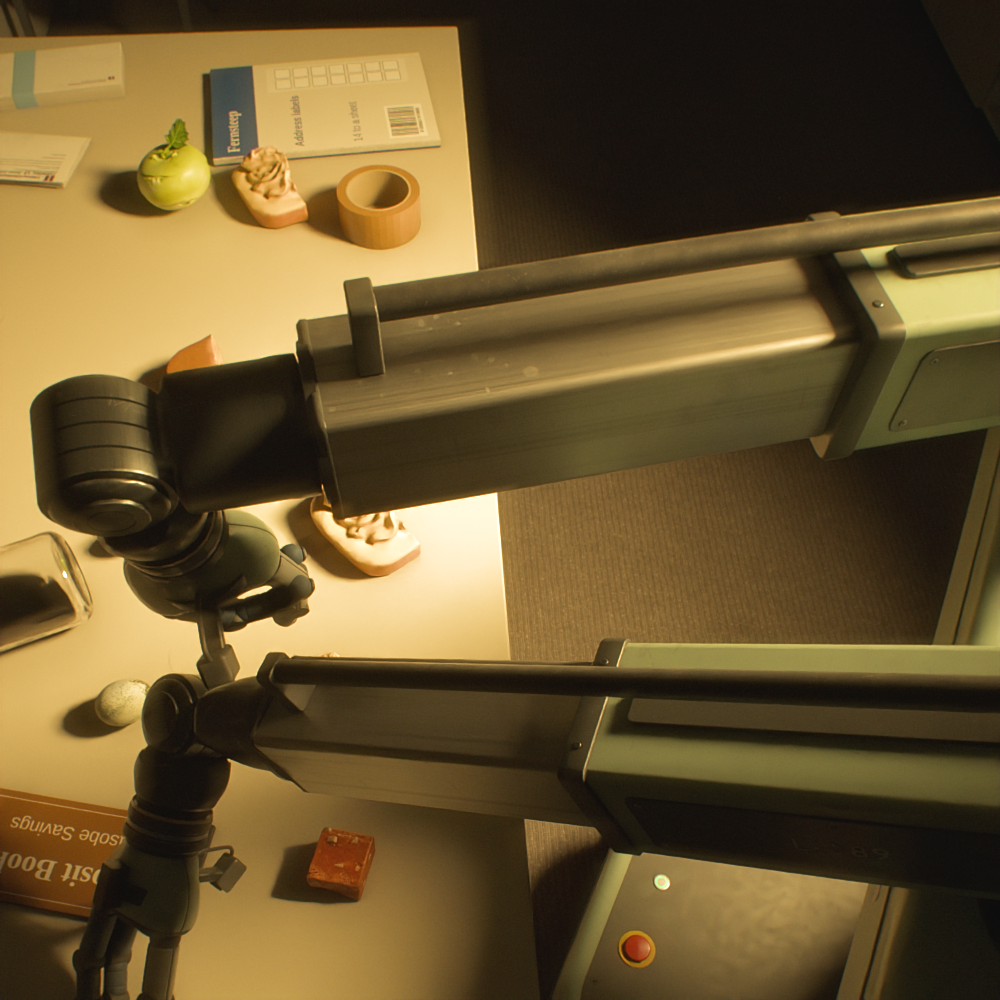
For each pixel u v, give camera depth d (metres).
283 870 0.856
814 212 2.455
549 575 1.908
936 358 0.463
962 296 0.456
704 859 0.514
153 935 0.706
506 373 0.446
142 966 0.815
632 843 0.530
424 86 1.406
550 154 2.549
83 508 0.447
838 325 0.457
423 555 1.022
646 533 1.961
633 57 2.782
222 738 0.663
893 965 0.475
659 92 2.698
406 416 0.439
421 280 0.424
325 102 1.383
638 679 0.465
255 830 0.873
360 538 0.990
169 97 1.407
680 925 1.317
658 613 1.869
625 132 2.602
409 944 0.826
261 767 0.663
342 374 0.448
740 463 2.052
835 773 0.424
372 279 1.223
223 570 0.569
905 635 1.853
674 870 1.354
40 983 0.806
